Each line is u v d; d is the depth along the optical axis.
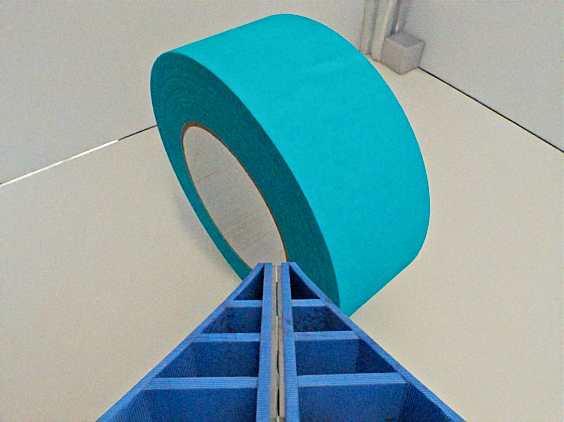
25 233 0.238
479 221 0.246
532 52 0.278
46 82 0.242
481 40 0.308
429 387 0.180
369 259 0.124
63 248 0.231
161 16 0.257
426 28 0.346
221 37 0.130
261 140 0.108
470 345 0.193
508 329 0.198
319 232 0.109
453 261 0.226
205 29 0.282
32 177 0.271
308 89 0.113
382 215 0.121
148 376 0.065
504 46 0.294
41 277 0.218
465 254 0.229
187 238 0.237
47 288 0.213
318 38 0.126
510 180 0.271
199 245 0.233
